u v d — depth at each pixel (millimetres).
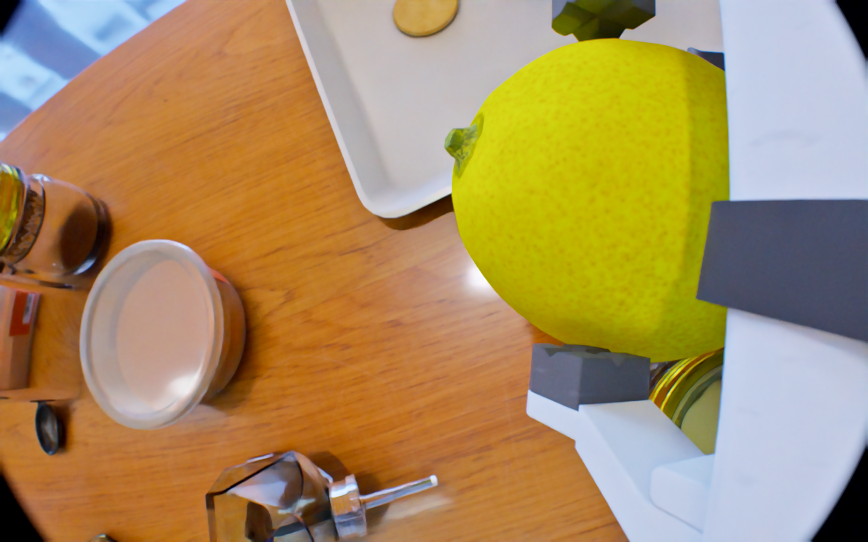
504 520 218
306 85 307
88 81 380
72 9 1980
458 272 251
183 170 320
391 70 287
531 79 84
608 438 64
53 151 373
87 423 297
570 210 73
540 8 270
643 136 69
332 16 310
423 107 275
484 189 83
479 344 240
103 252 326
